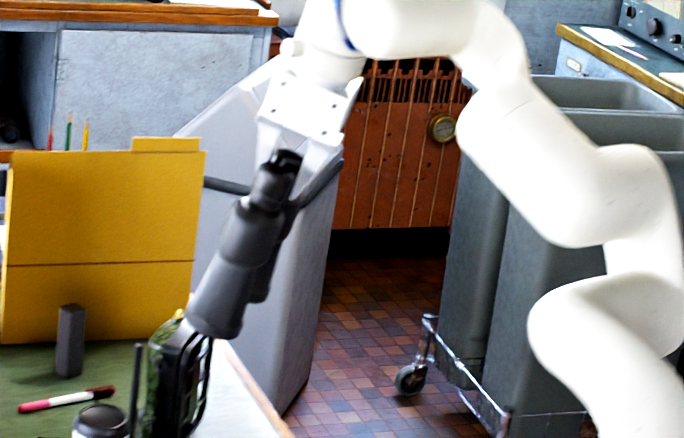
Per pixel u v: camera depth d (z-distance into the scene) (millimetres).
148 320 2154
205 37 3807
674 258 1353
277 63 3633
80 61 3702
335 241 4749
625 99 3859
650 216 1339
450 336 3813
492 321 3598
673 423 1253
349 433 3742
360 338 4254
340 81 1517
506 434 3501
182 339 1850
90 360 2075
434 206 4690
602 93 3839
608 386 1250
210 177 3482
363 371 4067
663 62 4162
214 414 1987
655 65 4115
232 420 1979
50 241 2047
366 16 1408
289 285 3528
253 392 2060
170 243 2120
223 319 1565
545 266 3368
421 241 4876
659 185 1337
